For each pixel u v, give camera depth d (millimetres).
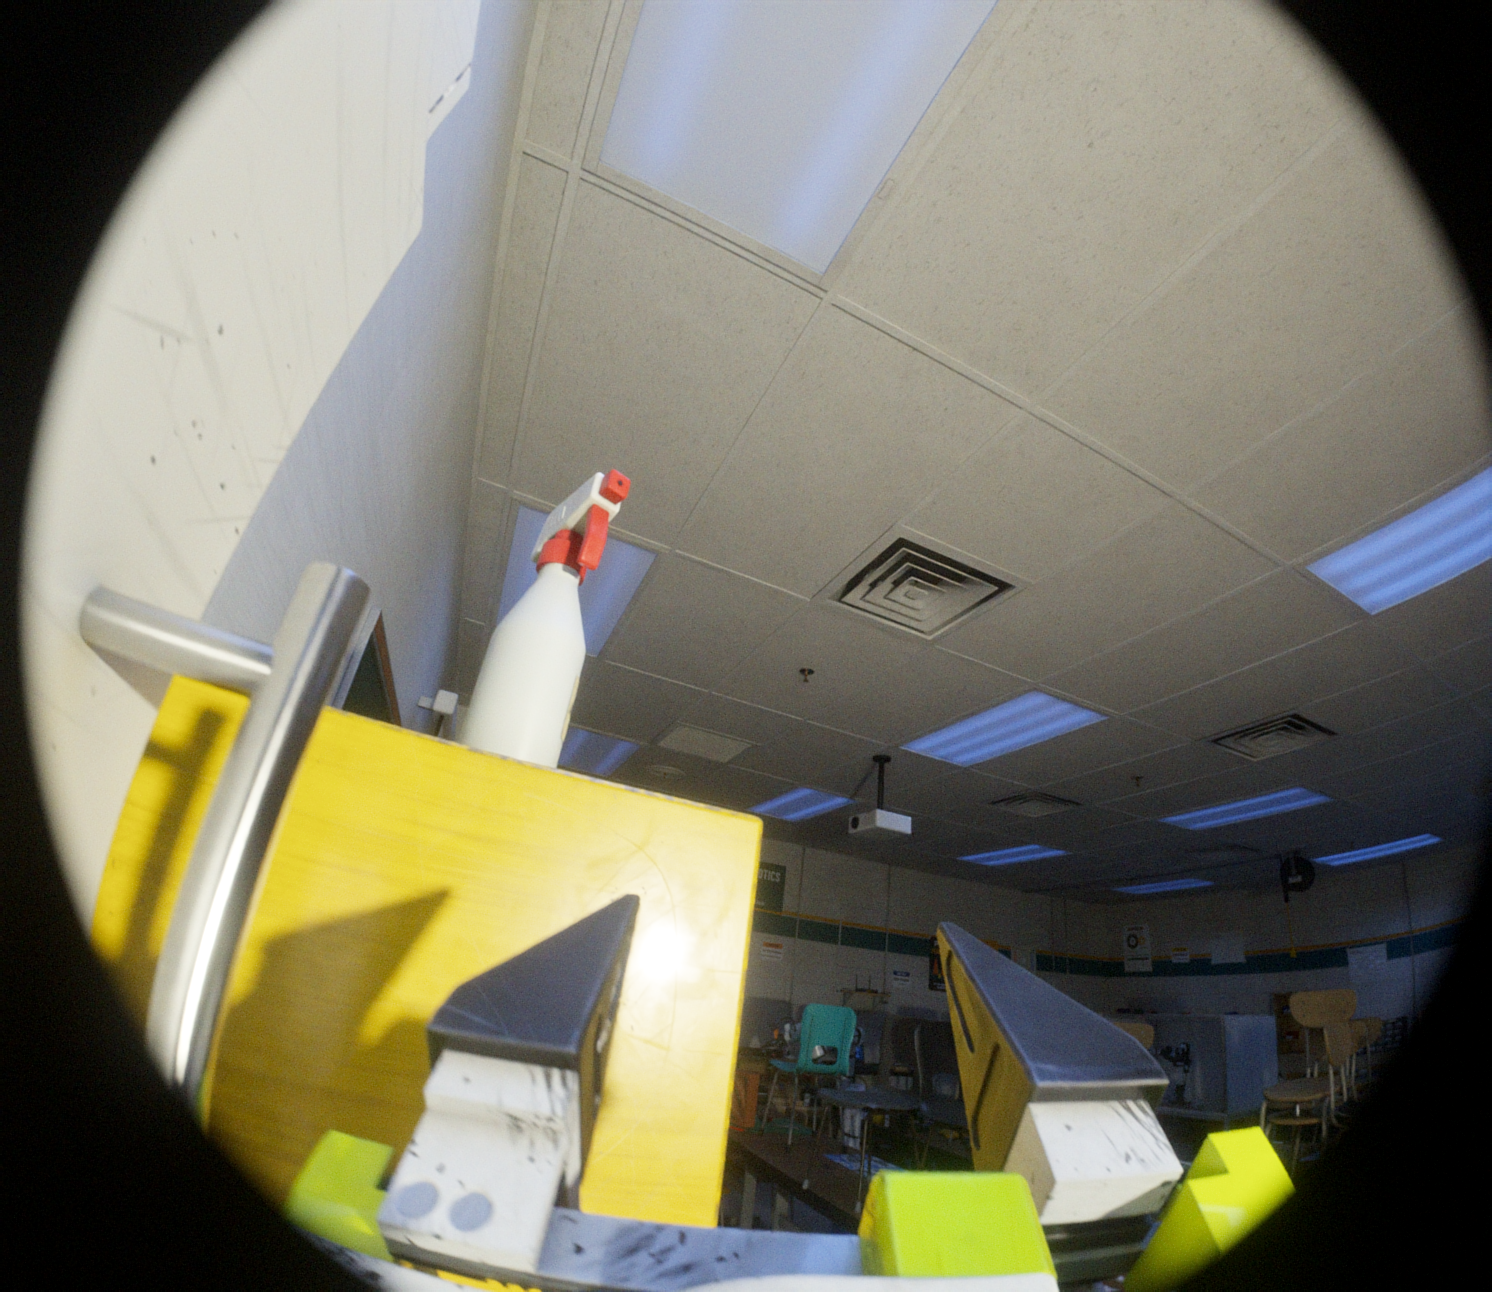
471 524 2497
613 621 3069
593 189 1341
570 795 280
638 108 1189
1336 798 4080
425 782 257
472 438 2013
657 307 1585
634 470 2122
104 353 80
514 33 982
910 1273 71
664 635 3137
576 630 430
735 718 4008
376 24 122
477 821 260
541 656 405
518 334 1699
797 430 1884
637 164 1285
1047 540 2170
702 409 1858
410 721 2518
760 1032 6325
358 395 914
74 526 84
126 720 114
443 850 250
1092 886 7591
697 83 1141
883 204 1294
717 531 2356
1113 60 1010
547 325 1664
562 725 409
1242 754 3601
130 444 95
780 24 1043
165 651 97
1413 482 1685
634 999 260
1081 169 1182
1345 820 4539
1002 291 1435
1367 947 5701
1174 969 7630
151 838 205
